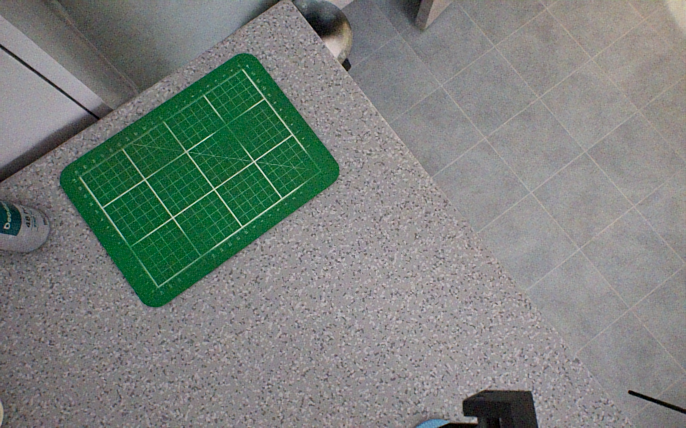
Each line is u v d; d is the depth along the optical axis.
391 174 0.529
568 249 1.391
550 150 1.438
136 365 0.491
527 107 1.459
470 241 0.519
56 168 0.522
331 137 0.535
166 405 0.485
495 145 1.438
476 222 1.398
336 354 0.496
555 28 1.503
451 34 1.493
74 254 0.508
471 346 0.501
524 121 1.452
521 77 1.475
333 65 0.549
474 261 0.515
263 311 0.502
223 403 0.487
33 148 0.535
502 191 1.415
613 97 1.470
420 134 1.439
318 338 0.499
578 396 0.495
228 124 0.531
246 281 0.507
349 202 0.523
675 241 1.401
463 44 1.489
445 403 0.491
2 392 0.485
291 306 0.503
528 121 1.452
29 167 0.522
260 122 0.533
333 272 0.510
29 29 0.445
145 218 0.512
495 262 0.516
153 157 0.523
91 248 0.509
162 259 0.506
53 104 0.496
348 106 0.541
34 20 0.560
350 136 0.535
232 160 0.525
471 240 0.519
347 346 0.498
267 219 0.515
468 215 1.401
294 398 0.489
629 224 1.406
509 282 0.512
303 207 0.521
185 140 0.527
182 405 0.486
